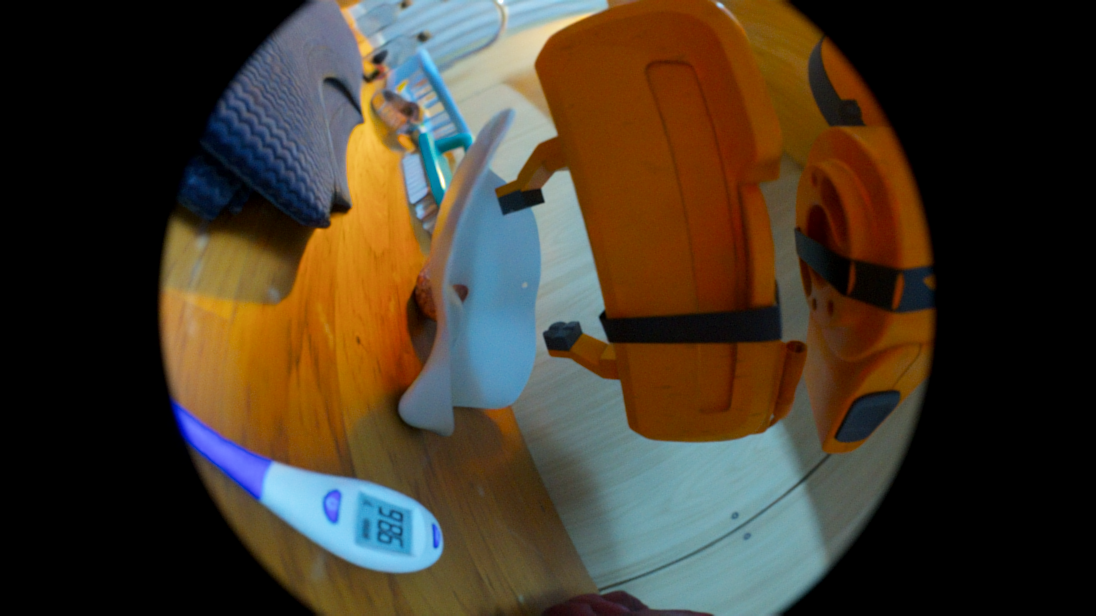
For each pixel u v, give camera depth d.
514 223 0.171
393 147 0.243
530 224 0.184
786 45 0.155
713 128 0.061
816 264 0.068
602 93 0.072
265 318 0.056
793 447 0.166
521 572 0.102
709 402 0.106
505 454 0.180
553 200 0.332
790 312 0.213
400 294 0.154
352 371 0.089
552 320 0.273
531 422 0.240
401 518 0.061
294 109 0.053
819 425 0.073
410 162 0.255
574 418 0.233
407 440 0.099
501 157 0.395
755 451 0.179
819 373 0.082
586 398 0.238
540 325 0.274
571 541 0.183
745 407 0.093
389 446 0.087
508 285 0.193
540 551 0.133
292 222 0.080
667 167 0.074
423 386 0.098
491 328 0.193
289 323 0.066
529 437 0.235
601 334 0.256
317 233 0.095
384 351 0.115
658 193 0.080
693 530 0.166
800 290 0.217
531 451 0.230
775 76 0.208
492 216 0.153
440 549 0.062
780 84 0.210
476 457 0.143
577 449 0.222
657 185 0.079
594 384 0.241
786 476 0.158
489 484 0.137
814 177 0.060
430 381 0.099
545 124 0.408
